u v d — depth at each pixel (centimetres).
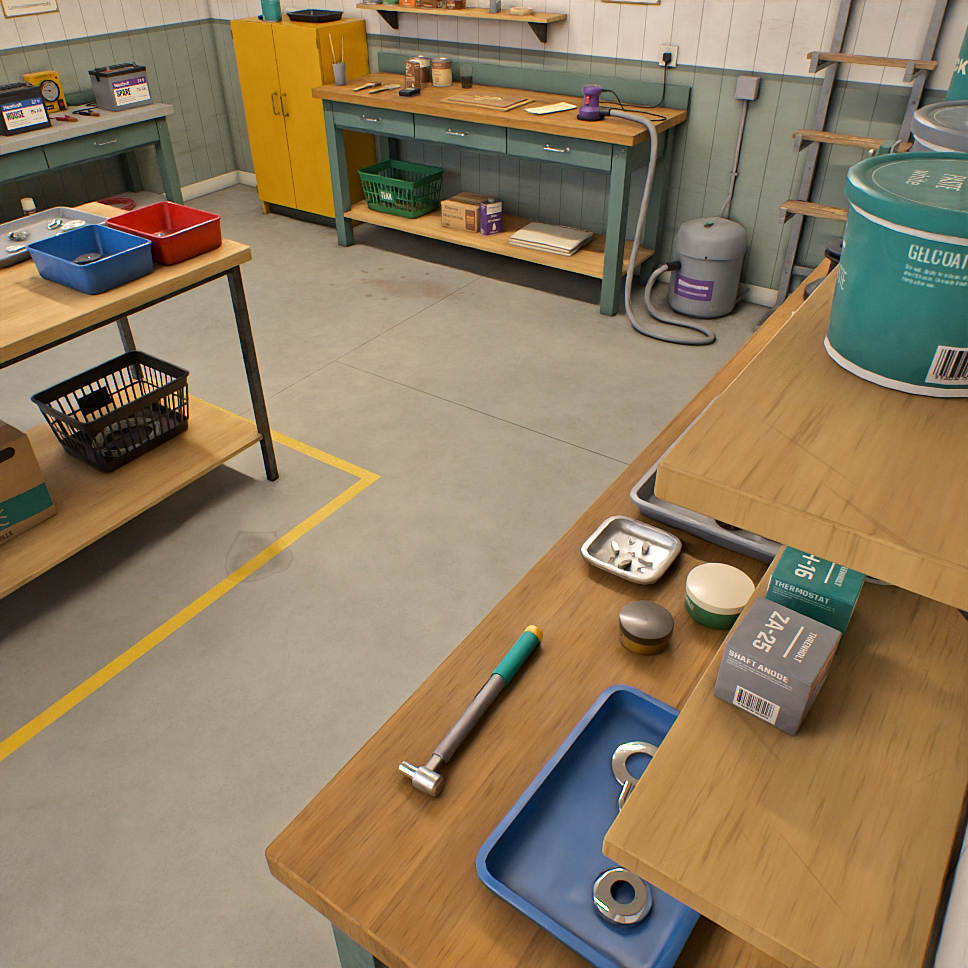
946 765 58.3
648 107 393.5
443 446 315.8
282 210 536.3
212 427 291.3
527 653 109.7
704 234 383.2
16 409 342.1
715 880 51.8
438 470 303.0
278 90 479.1
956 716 61.7
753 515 35.0
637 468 146.9
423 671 226.0
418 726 102.6
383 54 470.7
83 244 240.8
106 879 179.7
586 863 87.7
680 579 123.5
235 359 375.6
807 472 35.8
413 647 233.2
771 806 55.9
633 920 82.0
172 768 202.1
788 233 392.3
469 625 239.8
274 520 280.4
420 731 102.0
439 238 445.9
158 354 380.6
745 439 38.0
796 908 50.4
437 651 231.8
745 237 388.7
